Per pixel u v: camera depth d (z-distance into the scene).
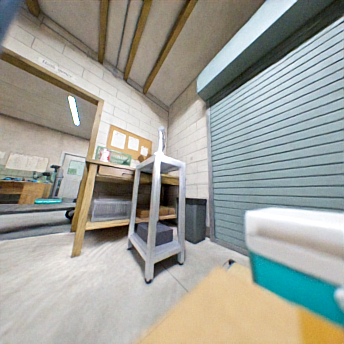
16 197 3.196
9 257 0.757
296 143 0.800
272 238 0.201
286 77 0.906
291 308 0.130
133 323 0.411
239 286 0.160
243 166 1.065
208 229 1.313
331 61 0.729
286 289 0.179
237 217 1.037
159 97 2.419
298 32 0.889
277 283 0.189
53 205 1.518
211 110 1.512
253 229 0.229
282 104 0.900
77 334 0.371
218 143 1.332
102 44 1.500
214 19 1.319
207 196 1.401
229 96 1.311
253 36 0.965
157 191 0.708
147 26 1.401
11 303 0.459
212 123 1.455
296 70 0.863
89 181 0.912
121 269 0.695
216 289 0.153
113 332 0.381
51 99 2.622
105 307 0.462
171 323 0.109
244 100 1.158
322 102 0.732
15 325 0.387
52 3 1.264
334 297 0.144
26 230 1.249
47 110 2.997
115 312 0.445
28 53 1.215
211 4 1.217
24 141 3.429
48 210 1.278
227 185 1.162
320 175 0.696
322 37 0.778
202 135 1.638
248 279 0.451
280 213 0.248
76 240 0.814
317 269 0.157
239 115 1.176
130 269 0.699
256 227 0.224
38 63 1.258
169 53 1.658
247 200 0.993
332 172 0.659
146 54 1.683
